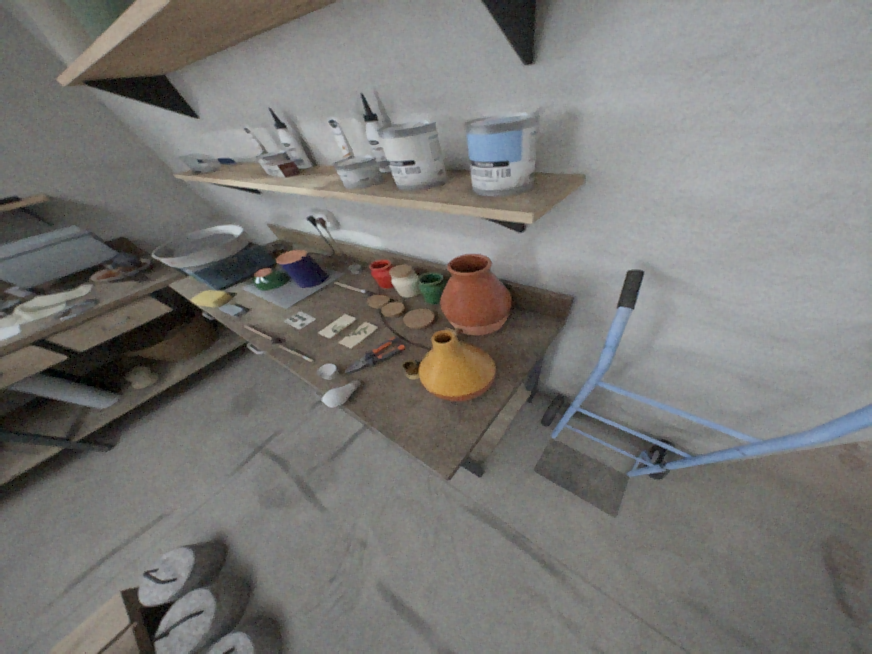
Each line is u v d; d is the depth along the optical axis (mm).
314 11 527
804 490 1066
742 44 313
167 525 1238
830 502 1030
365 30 507
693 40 328
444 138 597
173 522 1244
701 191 439
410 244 1004
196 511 1268
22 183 1377
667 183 454
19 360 1155
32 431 1497
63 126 1393
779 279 481
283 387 1765
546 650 848
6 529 1307
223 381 1867
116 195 1621
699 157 408
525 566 997
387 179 652
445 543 1073
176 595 963
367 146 732
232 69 764
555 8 364
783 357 595
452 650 870
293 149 837
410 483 1250
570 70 405
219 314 1085
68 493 1404
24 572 1166
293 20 562
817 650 791
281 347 886
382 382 737
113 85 887
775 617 844
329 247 1331
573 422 1373
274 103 785
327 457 1386
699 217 469
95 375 1785
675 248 530
